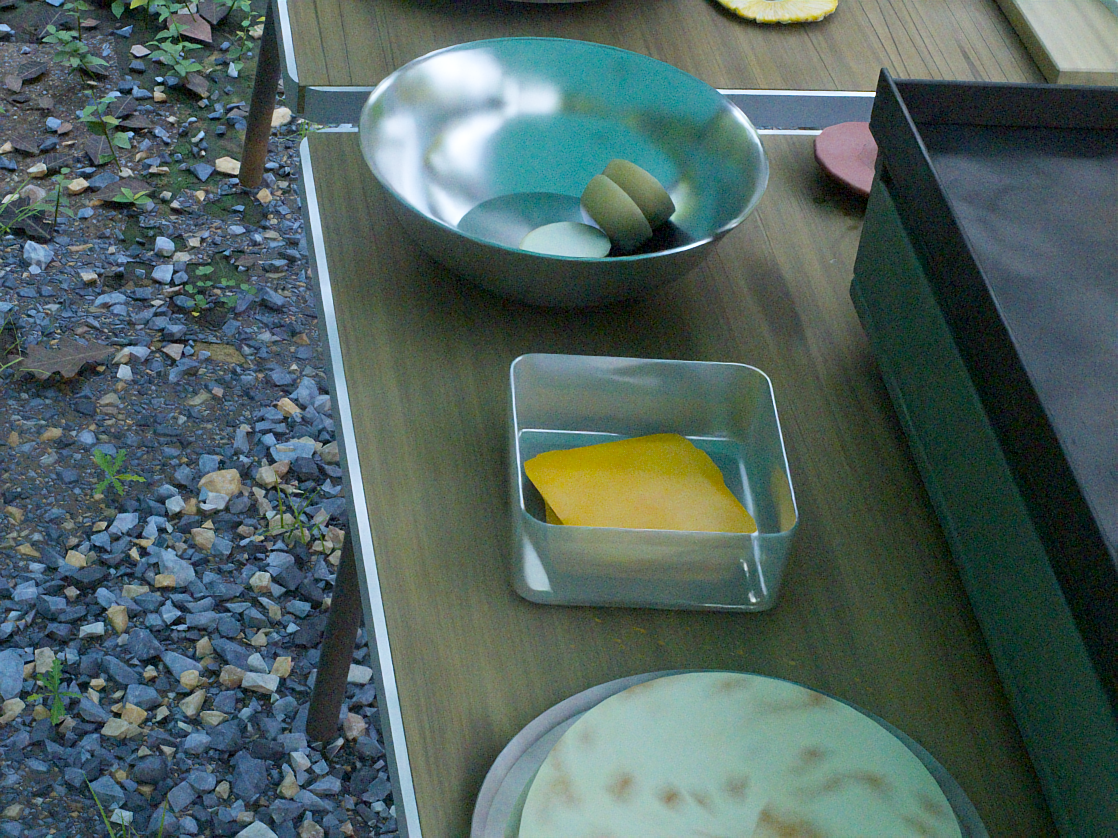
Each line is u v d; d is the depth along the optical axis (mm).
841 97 1518
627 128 1391
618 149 1391
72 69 2818
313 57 1482
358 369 1252
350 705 2114
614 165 1344
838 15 1595
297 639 2163
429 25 1526
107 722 2064
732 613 1142
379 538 1155
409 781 1040
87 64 2815
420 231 1264
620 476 1186
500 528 1170
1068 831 1013
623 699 1069
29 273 2546
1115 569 955
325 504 2306
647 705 1067
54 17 2935
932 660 1132
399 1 1545
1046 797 1037
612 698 1069
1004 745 1093
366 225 1351
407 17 1531
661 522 1159
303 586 2213
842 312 1337
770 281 1352
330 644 2005
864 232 1283
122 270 2556
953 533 1154
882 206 1253
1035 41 1571
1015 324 1130
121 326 2486
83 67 2852
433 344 1275
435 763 1049
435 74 1362
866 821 1030
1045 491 1027
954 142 1248
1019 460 1056
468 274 1267
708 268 1355
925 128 1255
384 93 1328
